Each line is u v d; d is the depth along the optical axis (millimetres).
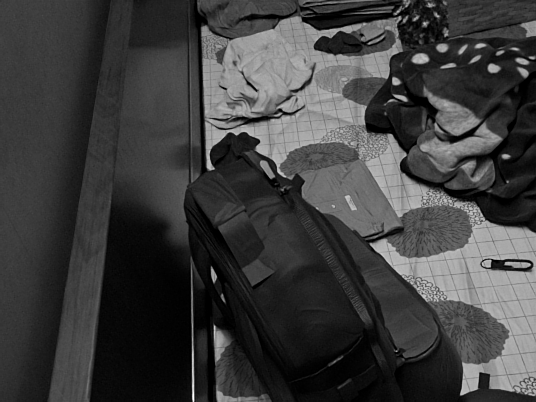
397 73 1367
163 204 779
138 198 658
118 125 636
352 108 1482
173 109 980
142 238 646
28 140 528
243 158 769
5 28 502
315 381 687
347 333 647
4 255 451
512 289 1104
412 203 1260
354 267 687
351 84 1548
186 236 913
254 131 1442
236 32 1704
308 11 1727
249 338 683
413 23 1490
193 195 688
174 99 1007
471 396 909
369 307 663
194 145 1211
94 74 797
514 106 1226
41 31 596
